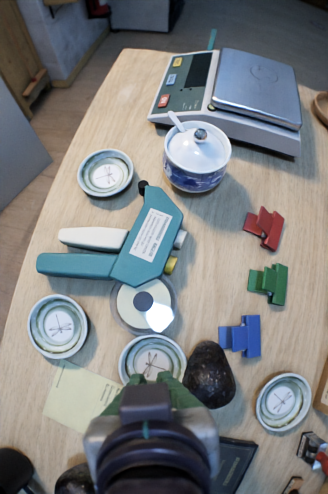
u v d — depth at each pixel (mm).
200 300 360
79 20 1326
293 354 336
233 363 337
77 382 332
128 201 399
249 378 330
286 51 1754
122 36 1786
